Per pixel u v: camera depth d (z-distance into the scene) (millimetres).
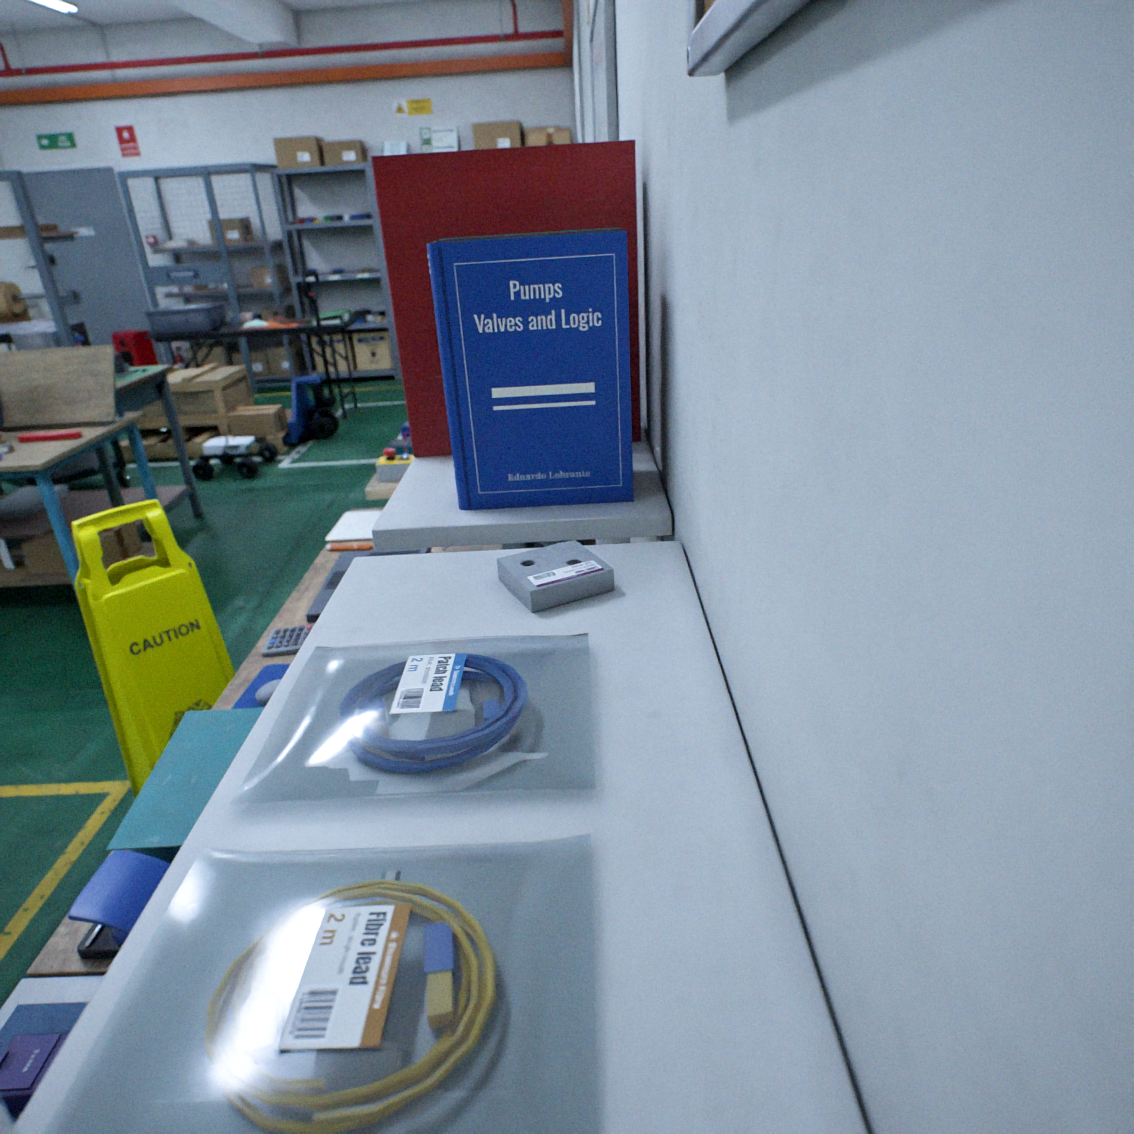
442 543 738
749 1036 276
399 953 297
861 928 250
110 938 996
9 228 3356
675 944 311
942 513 179
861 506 231
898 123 192
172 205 7665
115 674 2017
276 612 3446
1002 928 161
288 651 1638
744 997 289
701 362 520
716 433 475
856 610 240
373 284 7955
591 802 387
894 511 206
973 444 163
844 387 241
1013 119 142
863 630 235
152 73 7207
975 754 169
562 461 743
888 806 221
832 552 261
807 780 307
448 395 718
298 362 7828
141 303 8049
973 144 157
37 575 3527
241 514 4608
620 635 531
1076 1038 137
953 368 170
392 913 314
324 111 7324
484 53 7125
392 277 850
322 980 288
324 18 7023
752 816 372
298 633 1686
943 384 175
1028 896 150
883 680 220
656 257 771
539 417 726
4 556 3590
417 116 7335
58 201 7659
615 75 1209
